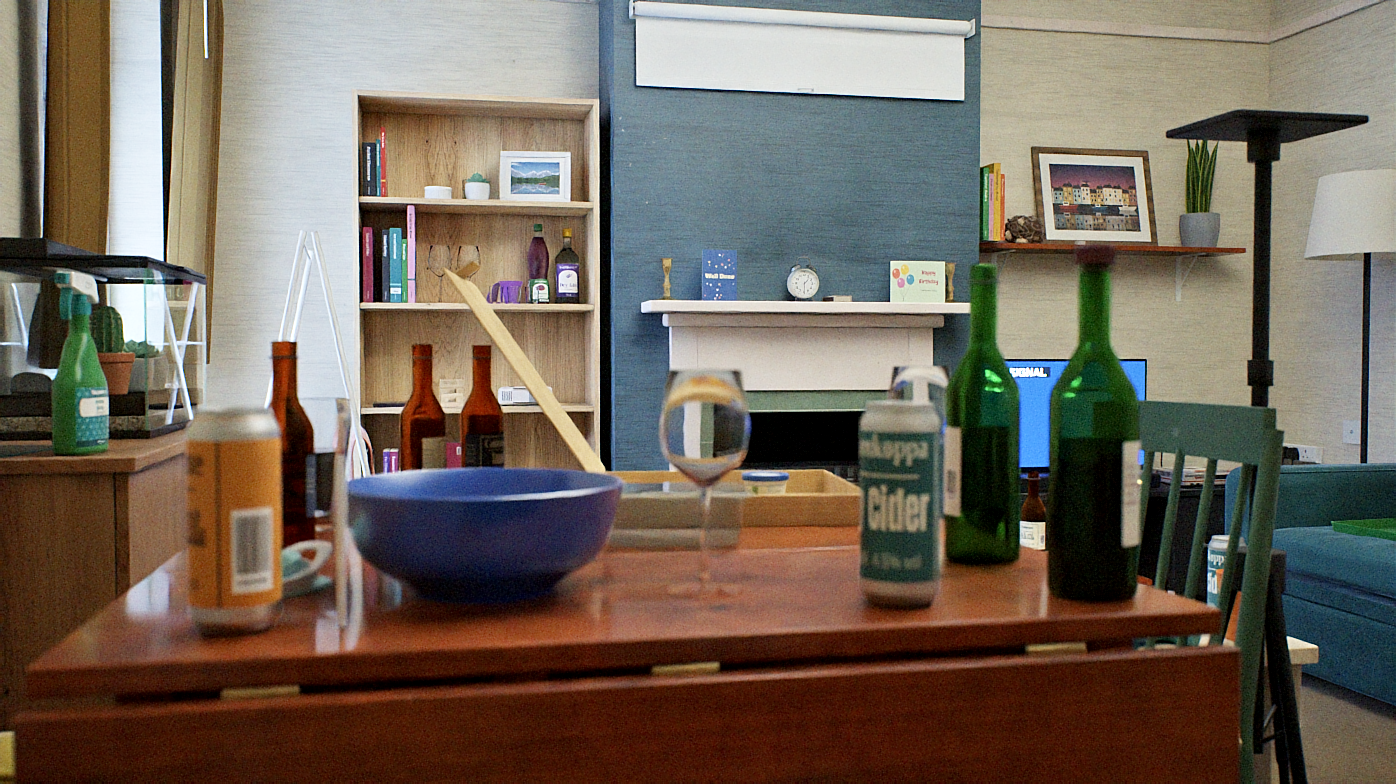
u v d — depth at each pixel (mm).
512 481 1187
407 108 4092
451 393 4027
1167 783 954
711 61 4021
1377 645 3135
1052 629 957
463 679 936
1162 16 4795
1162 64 4801
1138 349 4818
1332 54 4552
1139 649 963
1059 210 4664
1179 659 953
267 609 900
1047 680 930
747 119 4069
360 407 3928
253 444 888
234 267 4107
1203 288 4869
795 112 4104
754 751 883
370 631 909
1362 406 4081
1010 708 924
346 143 4170
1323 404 4610
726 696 877
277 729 813
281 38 4115
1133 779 948
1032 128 4695
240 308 4115
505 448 4276
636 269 4008
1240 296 4905
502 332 1646
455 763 839
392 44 4191
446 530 952
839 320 4080
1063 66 4714
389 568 988
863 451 1001
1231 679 963
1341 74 4507
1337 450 4540
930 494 986
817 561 1214
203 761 804
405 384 4198
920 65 4172
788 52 4073
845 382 4143
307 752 818
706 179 4047
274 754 813
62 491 1737
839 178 4142
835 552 1269
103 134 2606
